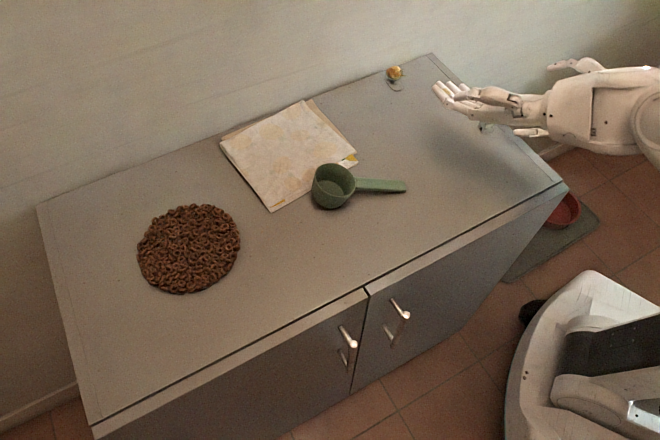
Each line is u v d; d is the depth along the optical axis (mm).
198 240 685
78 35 578
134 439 620
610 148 534
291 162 767
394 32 859
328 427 1304
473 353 1419
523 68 1198
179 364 596
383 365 1167
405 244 693
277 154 776
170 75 691
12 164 671
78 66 609
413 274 675
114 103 680
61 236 700
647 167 1821
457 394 1353
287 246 691
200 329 621
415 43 912
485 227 712
